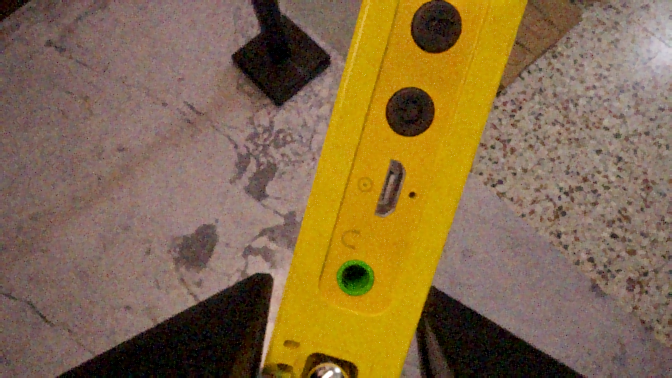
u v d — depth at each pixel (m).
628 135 1.234
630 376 0.285
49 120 0.366
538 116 1.266
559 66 1.311
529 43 1.270
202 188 0.341
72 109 0.368
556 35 1.273
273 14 0.304
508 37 0.060
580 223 1.167
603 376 0.286
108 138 0.358
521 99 1.285
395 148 0.065
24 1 0.548
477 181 0.330
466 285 0.308
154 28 0.389
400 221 0.066
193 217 0.334
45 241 0.335
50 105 0.371
